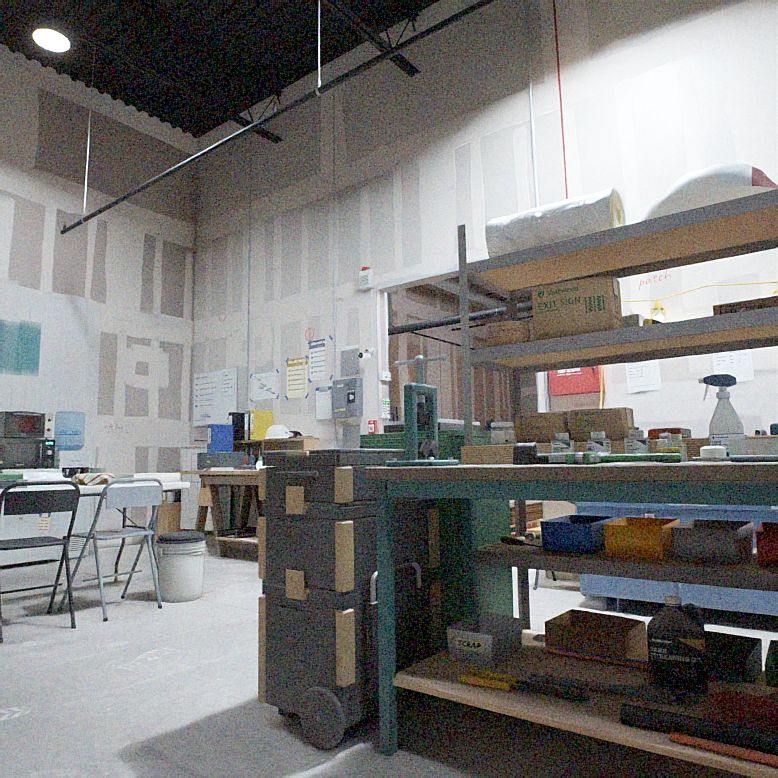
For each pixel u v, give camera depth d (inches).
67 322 237.71
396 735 69.24
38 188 232.83
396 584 80.29
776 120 142.31
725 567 71.43
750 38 147.17
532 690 63.84
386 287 214.08
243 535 212.00
